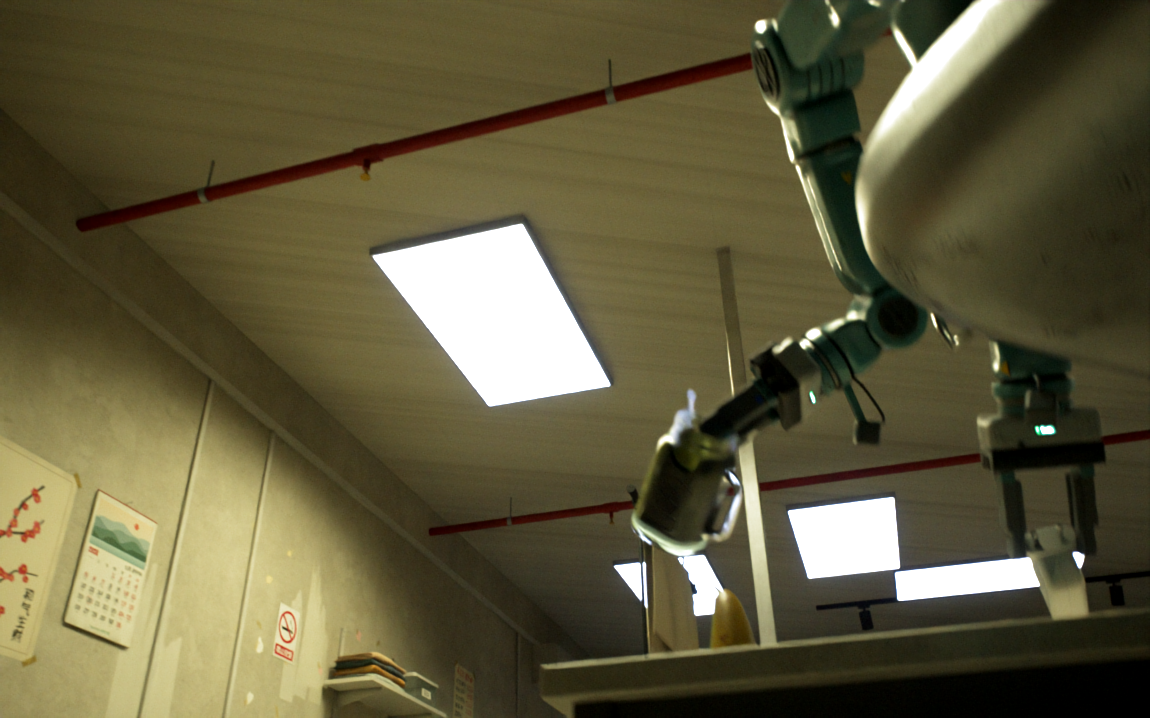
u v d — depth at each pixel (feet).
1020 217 1.780
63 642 9.887
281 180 10.409
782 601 24.103
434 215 11.771
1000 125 1.699
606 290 13.092
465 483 18.170
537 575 22.377
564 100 9.593
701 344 14.236
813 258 12.548
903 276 2.040
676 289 13.088
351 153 10.177
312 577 14.557
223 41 9.559
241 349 13.763
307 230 11.985
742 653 2.609
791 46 3.064
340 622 15.112
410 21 9.380
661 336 14.048
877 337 3.307
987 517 19.762
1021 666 2.469
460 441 16.744
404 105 10.282
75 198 11.097
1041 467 2.878
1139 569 22.412
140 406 11.564
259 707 12.805
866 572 22.412
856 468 17.785
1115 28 1.513
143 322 11.785
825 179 3.321
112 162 10.958
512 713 21.423
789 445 16.986
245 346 13.871
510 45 9.633
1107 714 2.371
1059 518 19.840
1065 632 2.398
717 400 15.630
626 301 13.310
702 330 13.927
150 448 11.611
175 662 11.415
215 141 10.698
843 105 3.271
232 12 9.273
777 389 3.235
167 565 11.558
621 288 13.057
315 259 12.470
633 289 13.079
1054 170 1.688
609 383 14.913
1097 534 20.588
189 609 11.804
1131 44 1.508
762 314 13.603
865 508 19.036
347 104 10.263
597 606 24.296
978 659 2.429
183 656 11.564
